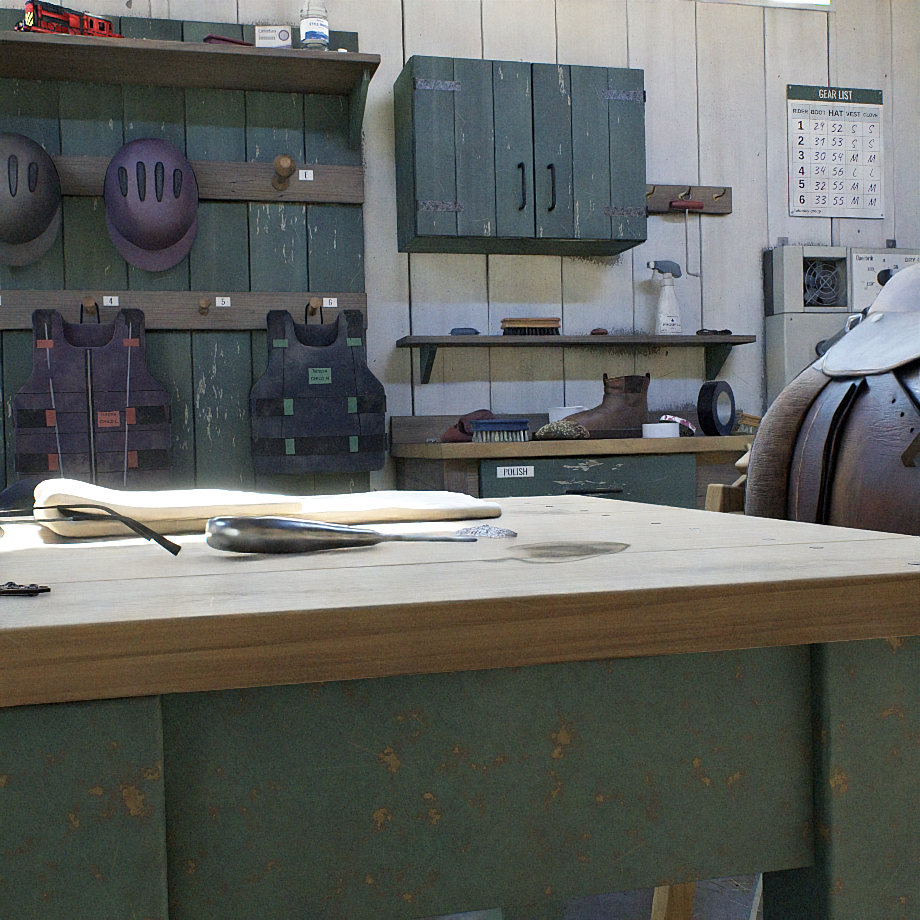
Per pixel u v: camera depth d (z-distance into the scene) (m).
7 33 2.297
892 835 0.559
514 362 2.861
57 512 0.813
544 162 2.631
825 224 3.078
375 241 2.767
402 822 0.506
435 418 2.788
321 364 2.583
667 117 2.956
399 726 0.505
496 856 0.518
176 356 2.634
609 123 2.671
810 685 0.558
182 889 0.483
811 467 0.994
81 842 0.452
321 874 0.498
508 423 2.425
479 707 0.515
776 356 2.977
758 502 1.067
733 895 2.072
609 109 2.670
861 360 1.010
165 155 2.426
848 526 0.946
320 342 2.660
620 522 0.844
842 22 3.082
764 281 3.026
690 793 0.542
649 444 2.363
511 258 2.855
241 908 0.489
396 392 2.786
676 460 2.392
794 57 3.047
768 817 0.553
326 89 2.669
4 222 2.370
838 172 3.077
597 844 0.530
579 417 2.551
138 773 0.457
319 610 0.442
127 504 0.823
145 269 2.555
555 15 2.882
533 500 1.169
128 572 0.585
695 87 2.975
